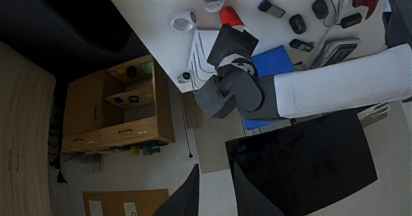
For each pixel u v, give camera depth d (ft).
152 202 4.812
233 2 1.533
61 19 0.931
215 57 1.185
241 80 0.781
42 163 3.589
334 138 3.550
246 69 0.844
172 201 0.340
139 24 1.560
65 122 4.746
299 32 1.931
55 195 4.552
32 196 2.812
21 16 2.397
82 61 4.844
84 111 4.756
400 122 4.309
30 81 3.665
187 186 0.394
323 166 3.343
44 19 2.862
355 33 2.111
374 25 1.899
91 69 5.378
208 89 0.968
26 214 2.363
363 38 2.262
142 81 6.352
